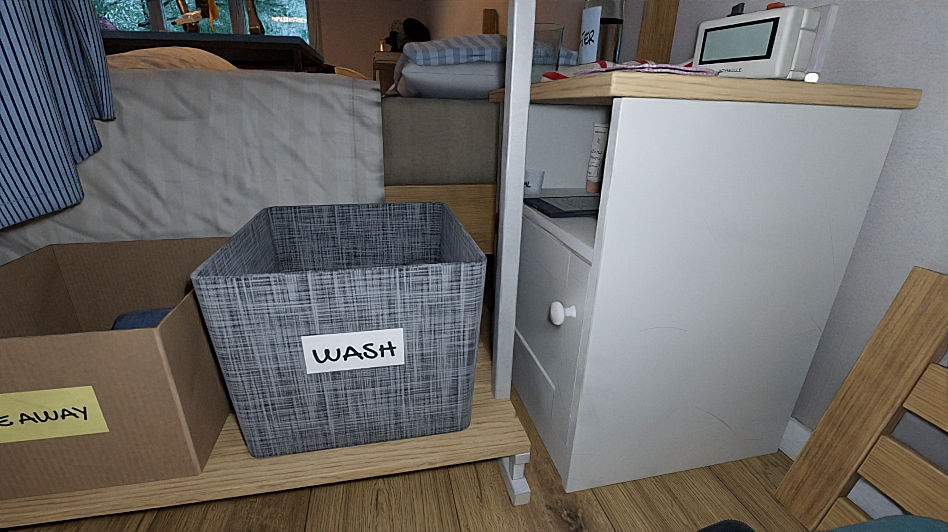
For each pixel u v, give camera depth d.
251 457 0.508
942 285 0.445
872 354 0.497
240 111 0.740
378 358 0.478
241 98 0.745
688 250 0.480
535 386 0.691
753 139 0.445
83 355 0.401
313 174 0.771
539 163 0.827
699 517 0.555
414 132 0.847
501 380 0.611
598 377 0.522
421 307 0.463
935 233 0.468
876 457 0.478
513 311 0.572
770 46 0.429
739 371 0.574
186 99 0.727
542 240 0.624
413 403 0.516
